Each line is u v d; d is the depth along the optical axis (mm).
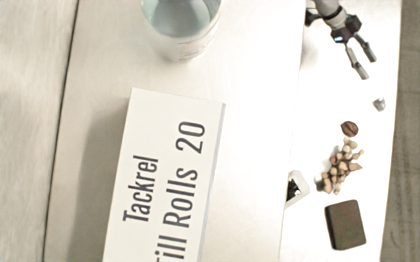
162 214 545
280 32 652
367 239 1270
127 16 646
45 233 627
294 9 655
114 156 632
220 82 644
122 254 540
